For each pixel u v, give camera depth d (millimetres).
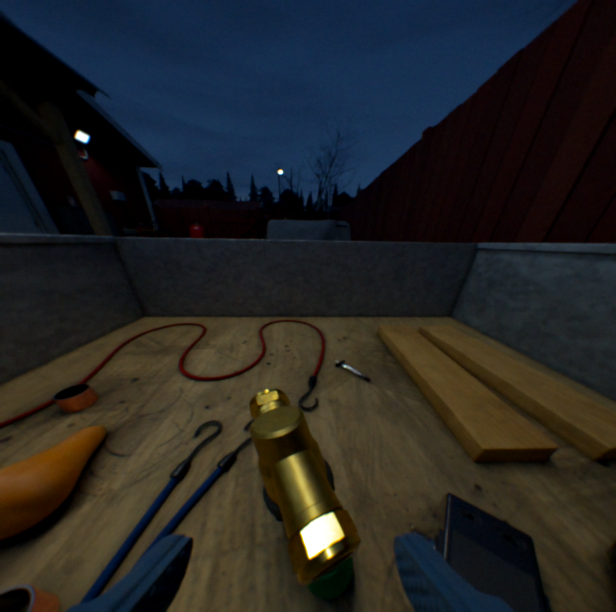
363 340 560
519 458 248
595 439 252
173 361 449
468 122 1084
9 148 2553
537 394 324
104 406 325
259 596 154
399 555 77
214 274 646
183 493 216
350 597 154
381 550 178
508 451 239
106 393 352
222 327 628
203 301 690
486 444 241
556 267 440
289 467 134
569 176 671
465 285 686
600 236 600
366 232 2826
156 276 642
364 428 295
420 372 374
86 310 515
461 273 676
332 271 656
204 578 162
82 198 1781
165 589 61
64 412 313
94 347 501
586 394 370
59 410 316
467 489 223
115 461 245
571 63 666
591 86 620
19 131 2659
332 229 1640
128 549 174
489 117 961
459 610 50
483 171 991
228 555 174
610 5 582
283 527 191
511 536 171
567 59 681
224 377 392
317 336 579
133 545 178
